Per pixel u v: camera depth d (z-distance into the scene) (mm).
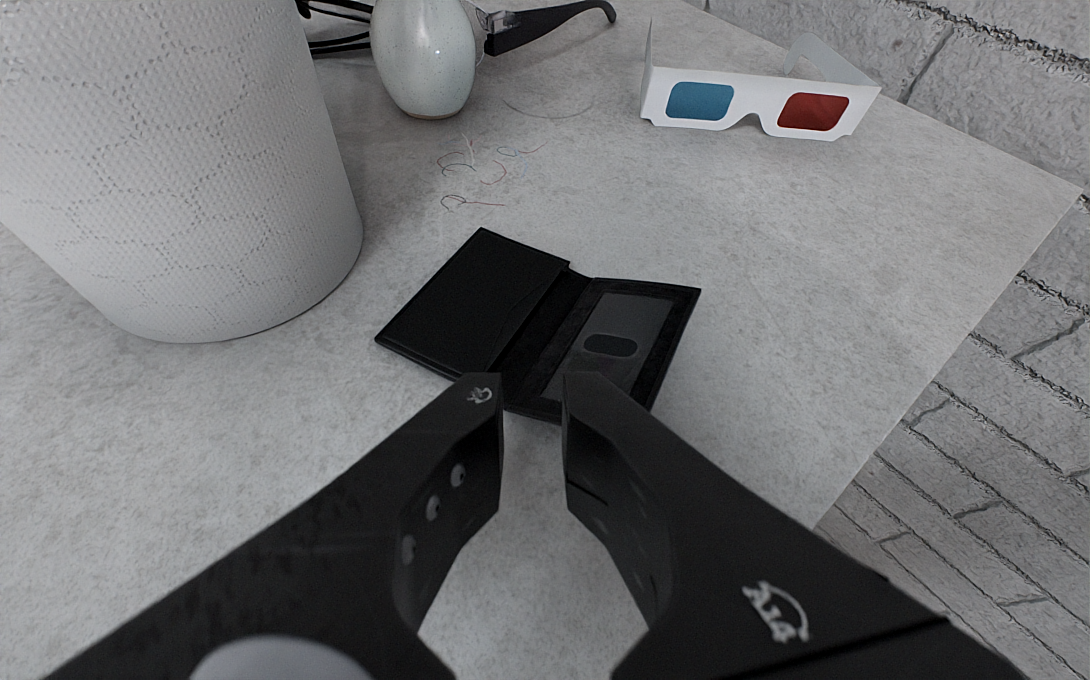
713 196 263
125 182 125
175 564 137
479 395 103
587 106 311
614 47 368
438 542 83
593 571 144
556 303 204
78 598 130
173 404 166
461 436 88
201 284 158
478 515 98
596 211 247
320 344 185
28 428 157
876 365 201
